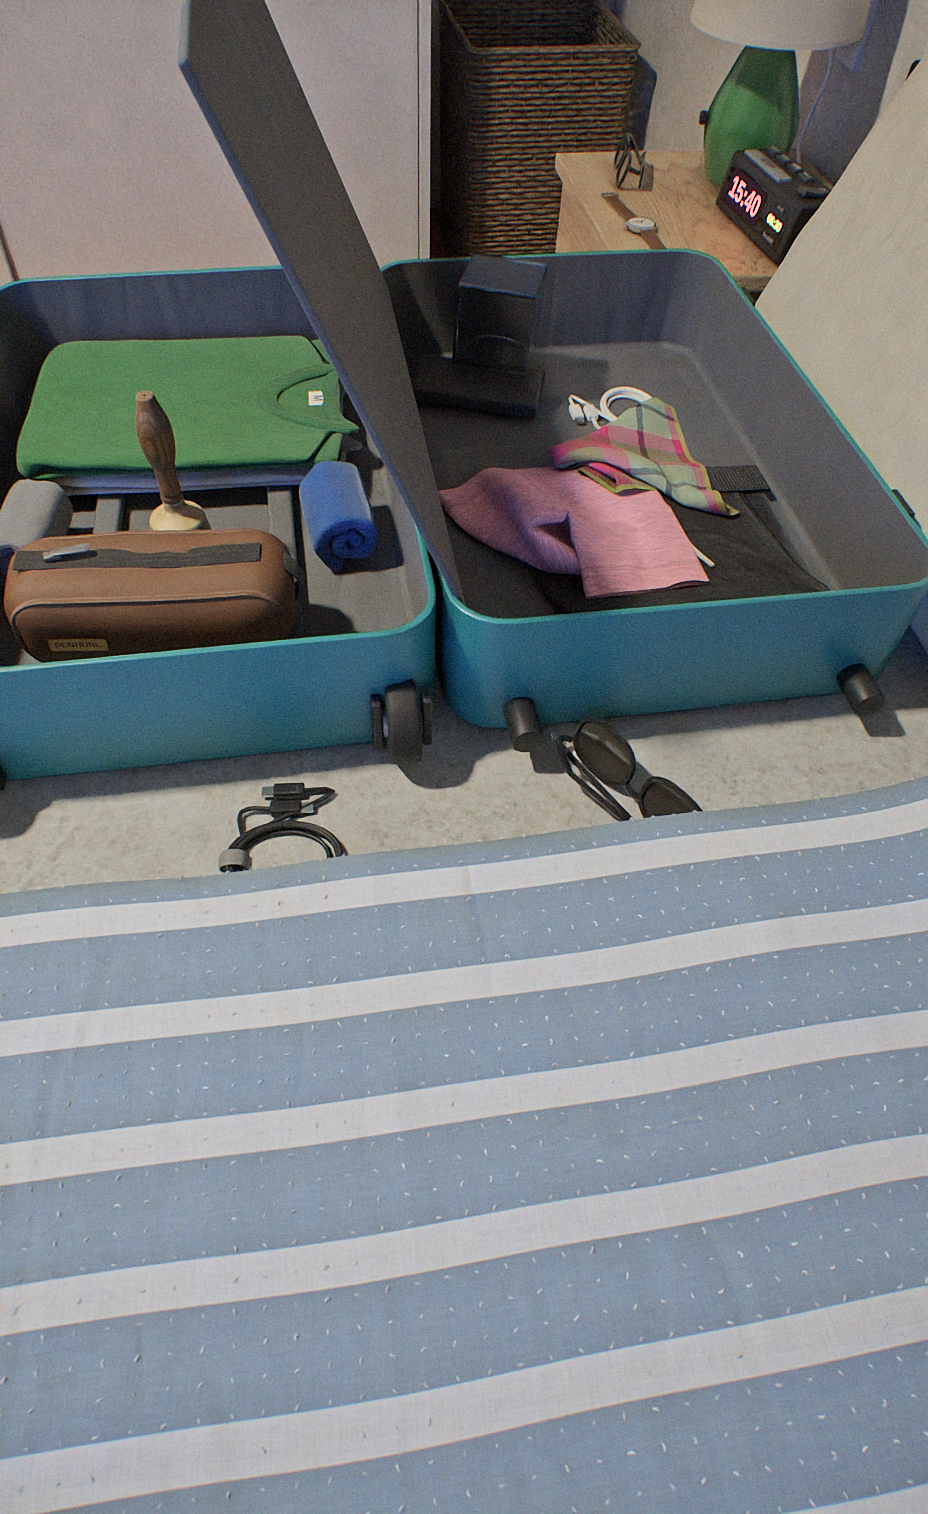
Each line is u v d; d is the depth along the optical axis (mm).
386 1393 353
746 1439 347
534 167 2002
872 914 488
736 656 662
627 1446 345
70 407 842
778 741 699
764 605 625
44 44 1623
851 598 633
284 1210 393
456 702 681
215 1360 358
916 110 782
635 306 996
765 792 669
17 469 856
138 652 658
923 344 718
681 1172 406
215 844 630
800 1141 416
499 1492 336
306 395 872
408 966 464
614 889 495
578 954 471
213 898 485
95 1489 333
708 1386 357
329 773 669
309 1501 332
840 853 511
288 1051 436
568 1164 407
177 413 841
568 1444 345
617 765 656
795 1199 400
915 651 765
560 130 1952
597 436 883
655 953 472
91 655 658
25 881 609
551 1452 343
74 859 620
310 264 488
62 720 606
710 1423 350
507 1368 359
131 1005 448
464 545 809
